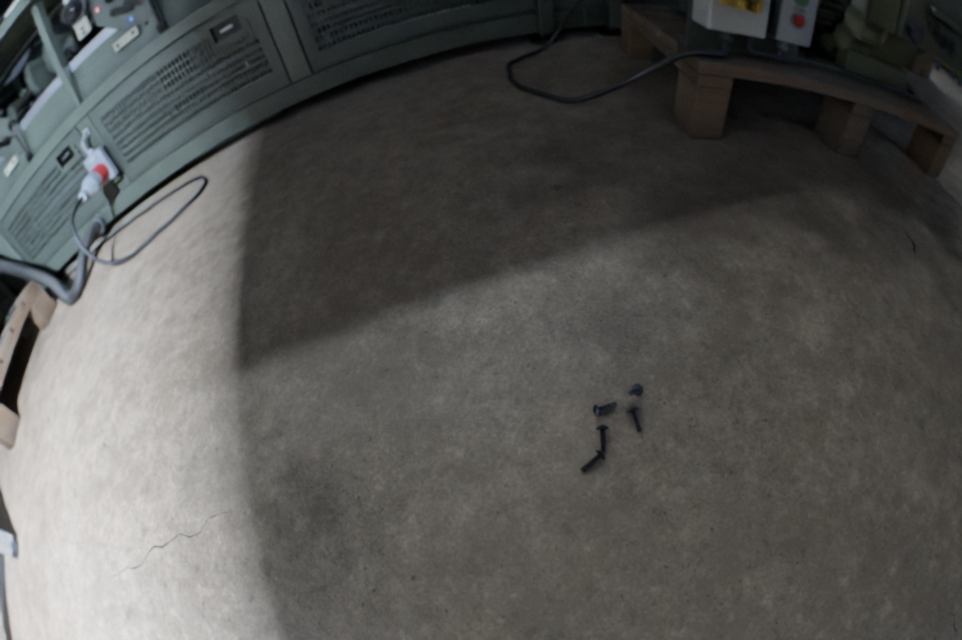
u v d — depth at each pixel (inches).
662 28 21.40
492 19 31.79
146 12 16.50
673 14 24.70
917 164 19.75
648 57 30.10
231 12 21.15
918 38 9.01
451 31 31.58
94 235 27.10
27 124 14.19
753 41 17.17
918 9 7.76
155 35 18.97
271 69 27.94
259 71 27.50
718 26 15.10
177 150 29.03
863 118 17.14
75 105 17.54
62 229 25.68
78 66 15.23
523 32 33.65
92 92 17.74
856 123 17.66
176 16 18.89
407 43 31.25
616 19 33.88
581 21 33.79
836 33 15.53
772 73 16.51
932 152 17.37
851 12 13.01
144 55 19.04
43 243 26.67
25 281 25.53
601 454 11.72
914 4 7.66
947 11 6.33
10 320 18.23
